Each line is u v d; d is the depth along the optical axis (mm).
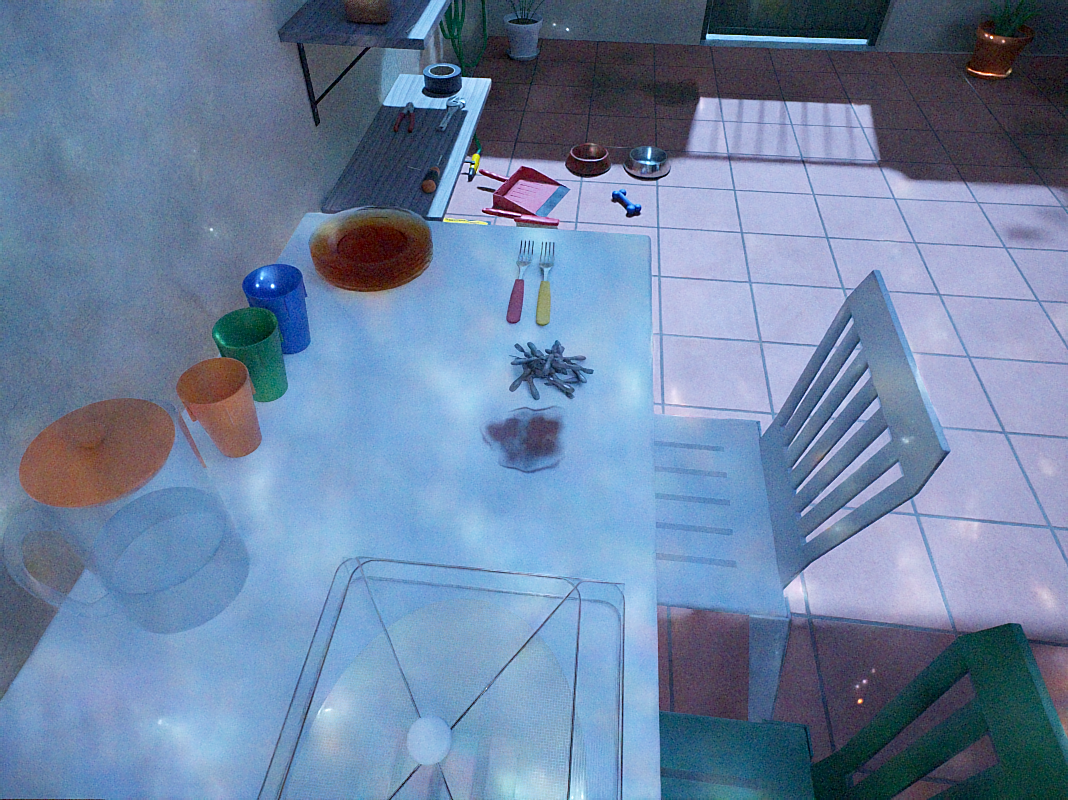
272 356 887
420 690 667
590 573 763
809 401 1148
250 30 1327
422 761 487
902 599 1558
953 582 1588
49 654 701
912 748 752
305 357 998
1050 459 1834
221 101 1246
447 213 2639
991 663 676
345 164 1867
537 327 1047
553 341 1025
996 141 3036
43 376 891
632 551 783
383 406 933
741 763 924
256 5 1343
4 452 842
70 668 691
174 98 1112
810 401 1145
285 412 925
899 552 1640
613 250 1185
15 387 850
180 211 1149
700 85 3440
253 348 856
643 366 989
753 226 2585
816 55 3695
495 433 901
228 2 1246
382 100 2133
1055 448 1860
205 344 1255
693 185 2787
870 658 1466
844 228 2577
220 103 1243
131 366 1058
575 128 3123
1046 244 2506
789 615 1073
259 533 797
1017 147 3001
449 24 2675
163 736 648
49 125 870
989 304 2274
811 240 2523
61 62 882
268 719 658
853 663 1458
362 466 864
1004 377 2043
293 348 993
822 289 2326
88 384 971
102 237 975
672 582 1103
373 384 962
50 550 929
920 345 2137
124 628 719
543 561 773
